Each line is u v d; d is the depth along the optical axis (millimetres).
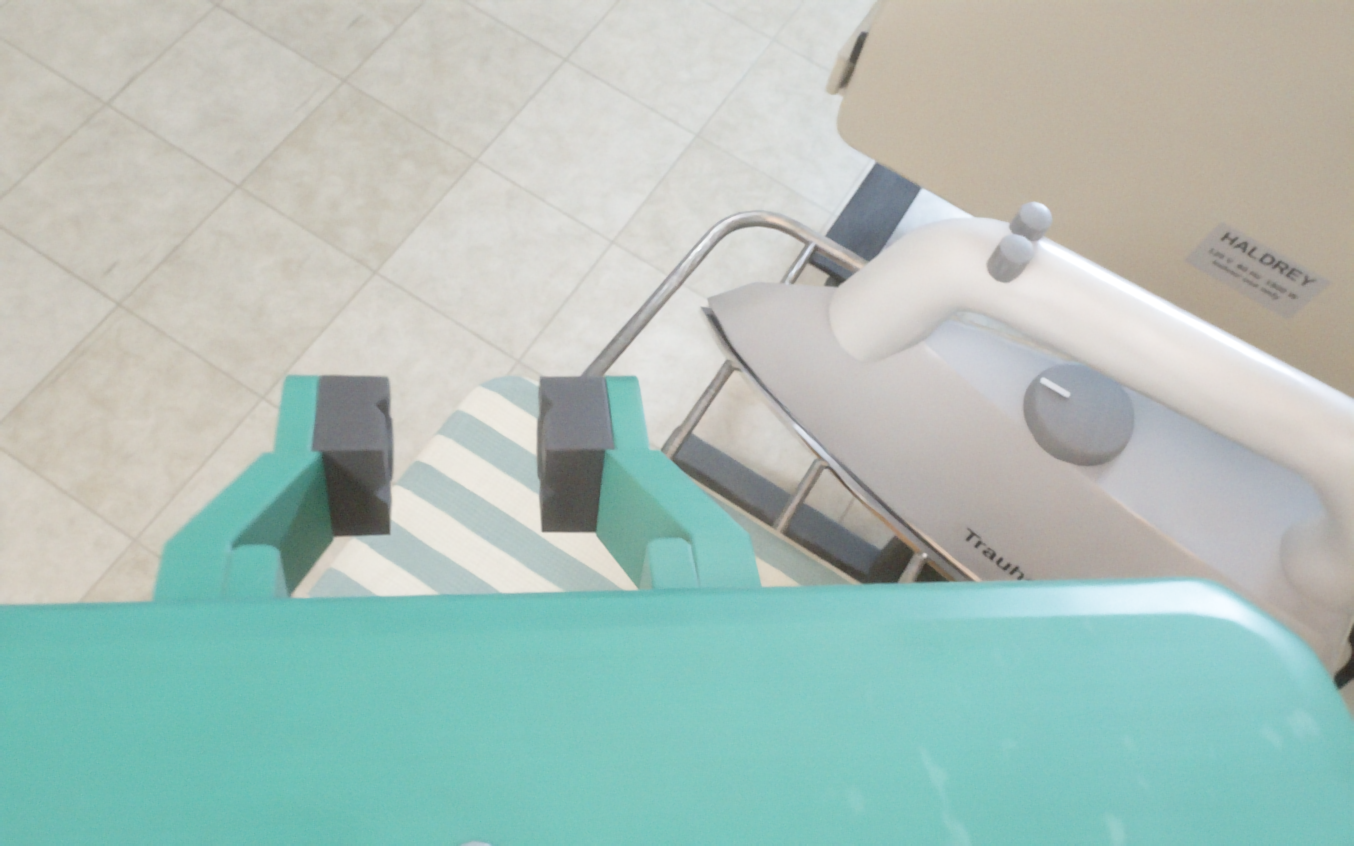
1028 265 382
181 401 1420
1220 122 617
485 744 115
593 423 161
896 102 728
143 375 1429
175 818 107
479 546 454
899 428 456
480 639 123
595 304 1537
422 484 462
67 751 111
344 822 109
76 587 1316
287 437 154
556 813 111
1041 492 430
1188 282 710
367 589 442
